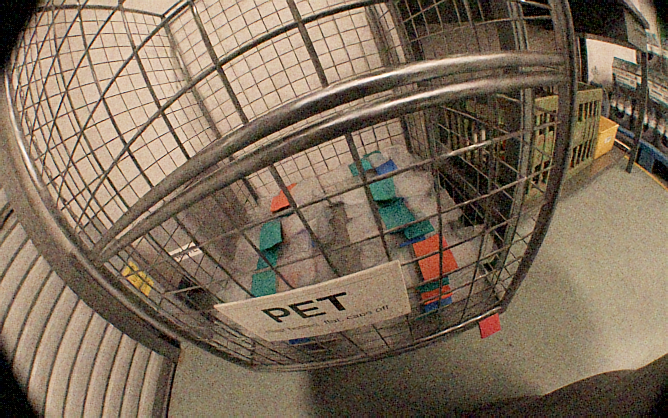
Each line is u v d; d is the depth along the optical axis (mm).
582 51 409
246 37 489
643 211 257
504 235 432
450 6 426
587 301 290
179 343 668
